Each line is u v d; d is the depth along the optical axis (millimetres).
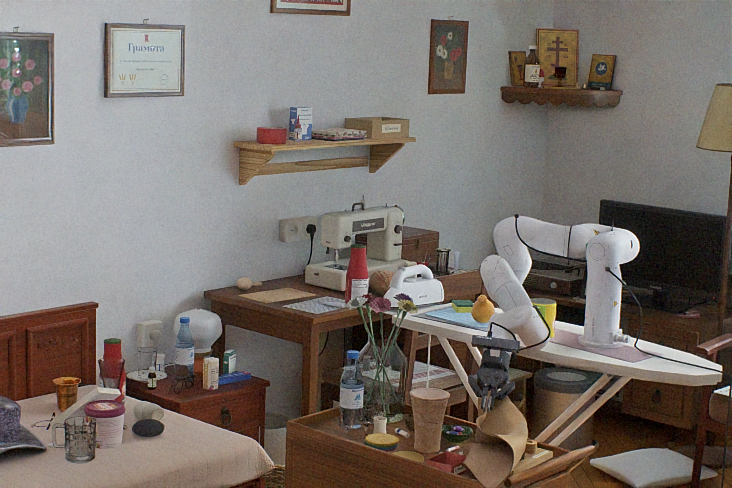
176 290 4579
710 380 3354
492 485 3079
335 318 4374
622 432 5618
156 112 4399
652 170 5840
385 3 5197
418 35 5380
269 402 5017
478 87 5740
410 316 3878
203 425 3858
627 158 5919
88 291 4290
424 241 5228
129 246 4393
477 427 3262
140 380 4281
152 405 3852
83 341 4238
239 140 4705
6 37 3909
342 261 4896
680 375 3347
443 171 5636
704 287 5434
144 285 4466
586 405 5225
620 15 5868
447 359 4948
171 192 4498
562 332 3746
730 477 5099
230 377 4347
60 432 3744
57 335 4161
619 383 3660
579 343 3623
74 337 4210
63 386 3898
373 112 5236
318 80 4970
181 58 4431
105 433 3609
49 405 3991
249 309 4538
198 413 4184
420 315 3893
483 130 5813
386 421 3544
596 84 5940
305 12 4843
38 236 4112
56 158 4122
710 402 4788
